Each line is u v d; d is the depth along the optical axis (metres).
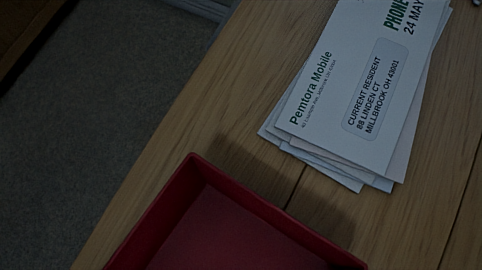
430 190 0.320
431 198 0.317
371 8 0.378
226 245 0.309
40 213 1.092
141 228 0.248
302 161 0.336
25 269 1.033
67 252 1.047
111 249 0.316
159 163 0.342
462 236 0.304
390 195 0.320
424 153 0.332
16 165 1.153
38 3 1.156
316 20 0.390
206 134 0.350
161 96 1.213
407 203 0.317
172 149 0.346
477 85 0.354
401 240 0.306
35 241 1.062
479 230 0.305
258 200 0.247
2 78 1.148
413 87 0.344
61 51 1.303
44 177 1.133
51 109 1.219
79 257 0.314
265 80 0.367
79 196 1.106
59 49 1.307
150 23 1.322
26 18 1.139
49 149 1.167
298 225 0.238
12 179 1.136
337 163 0.326
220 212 0.319
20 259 1.044
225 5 1.215
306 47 0.378
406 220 0.312
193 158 0.263
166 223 0.291
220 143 0.346
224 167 0.338
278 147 0.342
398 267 0.298
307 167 0.334
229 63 0.376
